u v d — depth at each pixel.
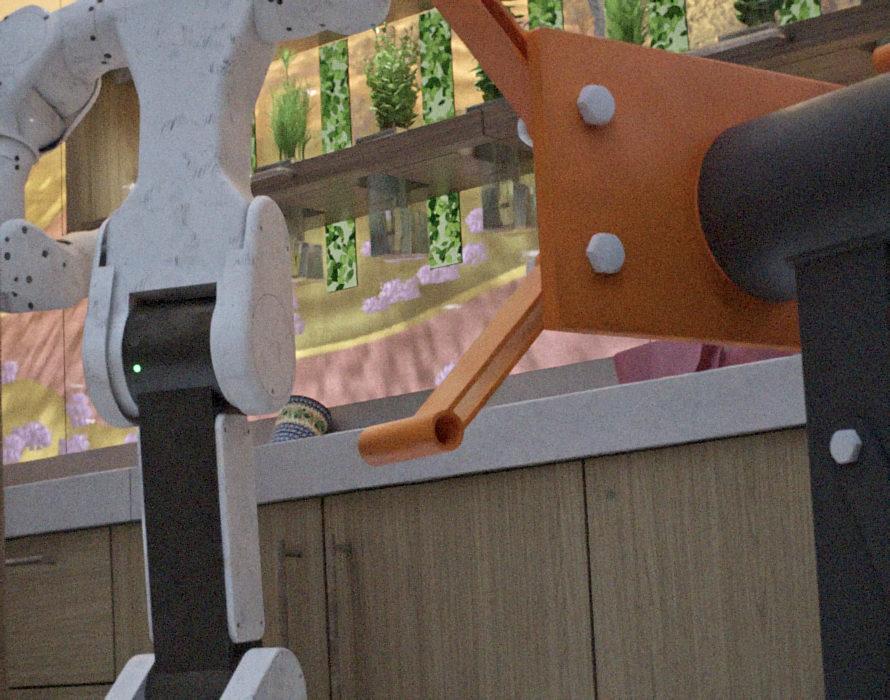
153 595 2.538
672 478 2.588
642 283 1.183
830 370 1.142
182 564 2.528
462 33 1.187
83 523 3.282
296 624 2.980
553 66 1.171
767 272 1.189
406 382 3.437
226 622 2.507
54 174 4.088
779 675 2.461
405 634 2.846
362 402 3.491
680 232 1.207
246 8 2.646
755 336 1.228
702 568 2.547
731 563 2.520
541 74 1.167
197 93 2.635
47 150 2.793
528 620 2.712
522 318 1.146
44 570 3.357
